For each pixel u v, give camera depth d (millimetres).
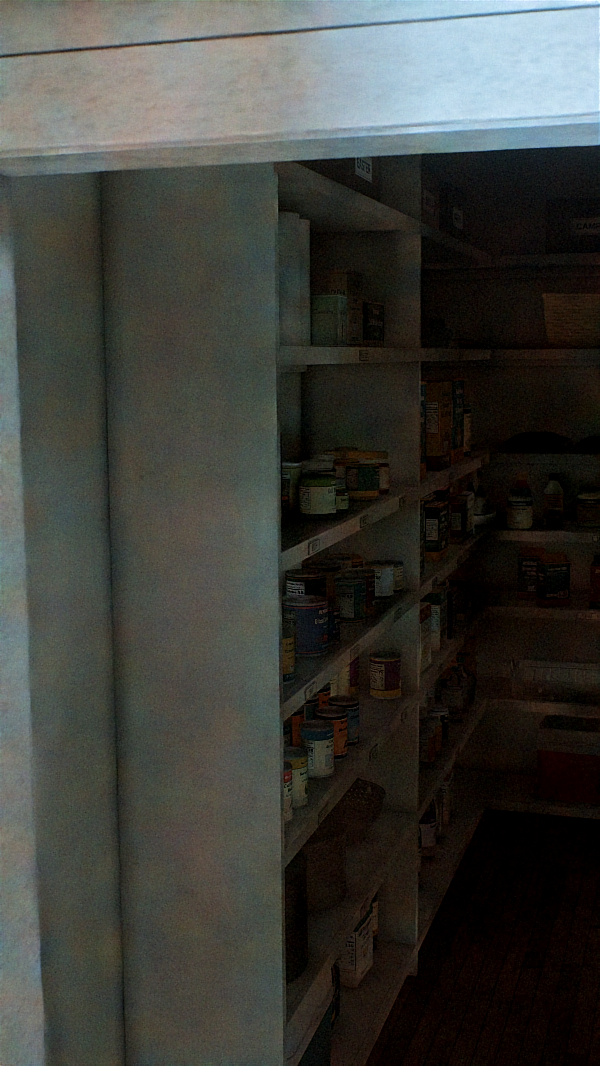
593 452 4743
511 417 5089
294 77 1354
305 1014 2697
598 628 5096
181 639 2445
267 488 2355
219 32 1372
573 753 4890
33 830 1771
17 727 1708
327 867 3027
